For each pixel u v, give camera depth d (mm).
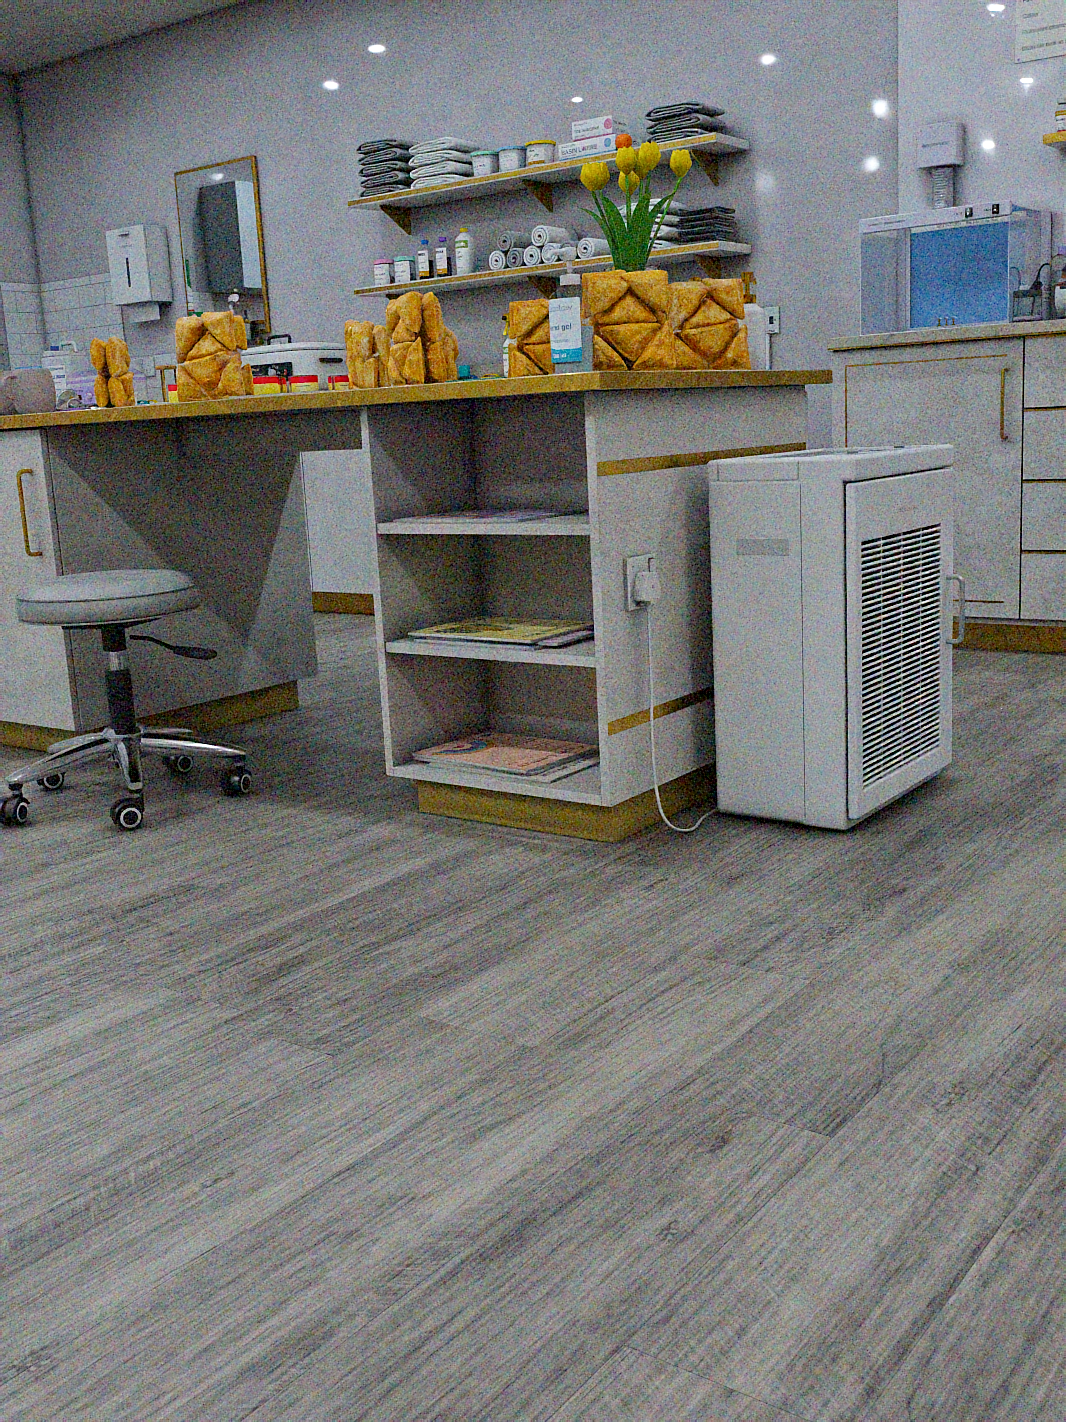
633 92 4924
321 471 5484
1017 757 2844
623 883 2203
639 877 2228
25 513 3073
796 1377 1062
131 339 6734
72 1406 1071
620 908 2092
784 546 2348
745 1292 1167
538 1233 1267
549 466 2640
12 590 3206
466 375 5303
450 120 5404
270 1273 1228
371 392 2426
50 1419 1058
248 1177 1389
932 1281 1169
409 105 5506
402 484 2582
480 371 5504
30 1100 1576
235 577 3502
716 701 2484
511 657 2409
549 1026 1698
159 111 6332
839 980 1789
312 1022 1745
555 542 2664
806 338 4716
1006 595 3953
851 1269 1191
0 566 3216
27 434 3063
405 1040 1680
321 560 5575
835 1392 1044
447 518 2489
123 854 2497
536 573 2705
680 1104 1490
